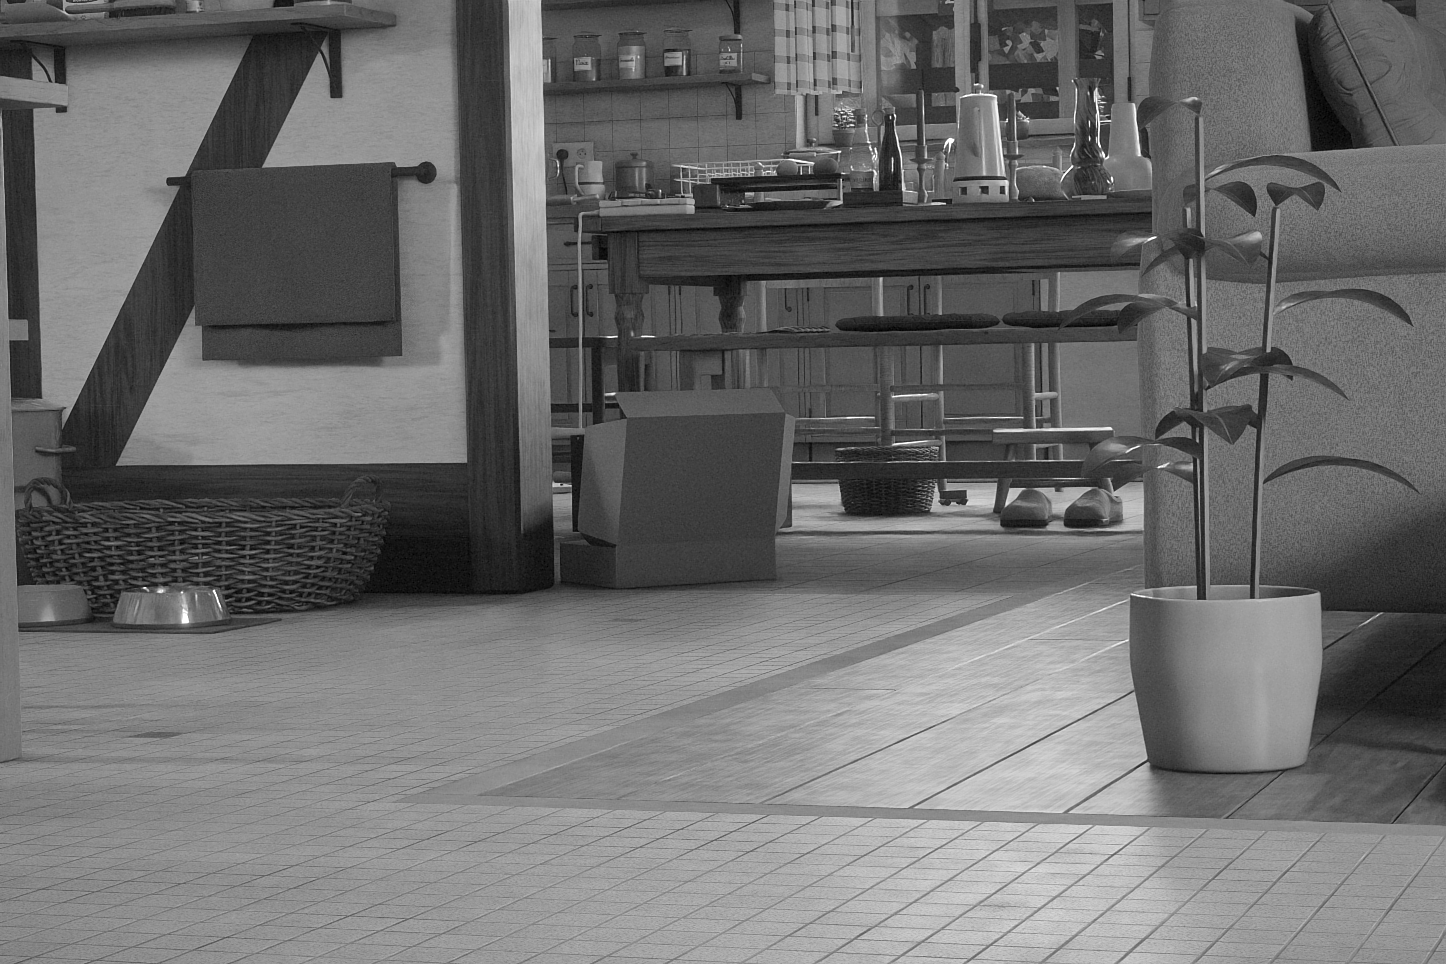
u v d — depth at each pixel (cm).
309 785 309.3
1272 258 307.7
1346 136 397.5
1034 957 215.5
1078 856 257.1
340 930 231.2
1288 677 302.2
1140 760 314.6
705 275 774.8
